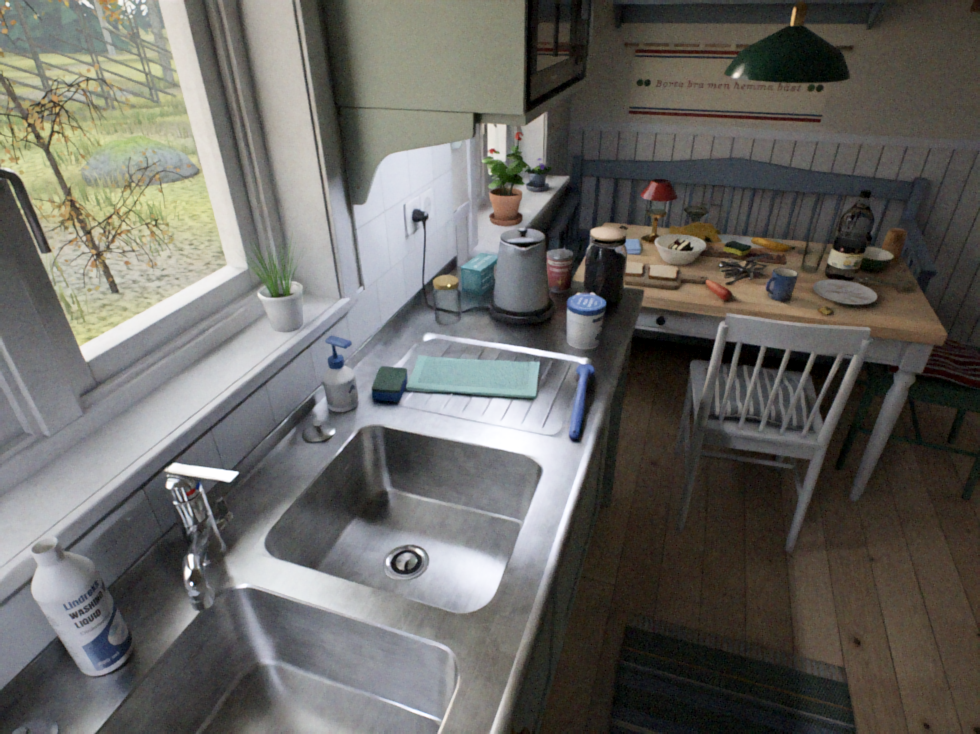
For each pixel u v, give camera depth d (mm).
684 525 2225
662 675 1736
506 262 1593
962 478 2415
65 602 735
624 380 1994
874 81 2727
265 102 1187
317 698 960
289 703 954
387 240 1527
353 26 1144
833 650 1801
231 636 963
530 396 1358
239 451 1122
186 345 1136
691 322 2165
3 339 819
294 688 974
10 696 771
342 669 959
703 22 2811
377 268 1502
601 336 1585
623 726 1618
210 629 920
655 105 3063
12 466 859
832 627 1865
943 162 2797
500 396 1370
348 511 1266
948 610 1909
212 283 1232
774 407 1991
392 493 1348
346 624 899
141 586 936
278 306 1206
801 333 1677
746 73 1898
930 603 1932
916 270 2599
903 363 1977
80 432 951
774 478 2430
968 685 1705
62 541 798
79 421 947
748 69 1895
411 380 1416
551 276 1794
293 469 1161
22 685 784
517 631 863
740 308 2045
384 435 1289
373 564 1183
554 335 1593
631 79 3044
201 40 1084
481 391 1373
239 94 1158
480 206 2508
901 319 1963
